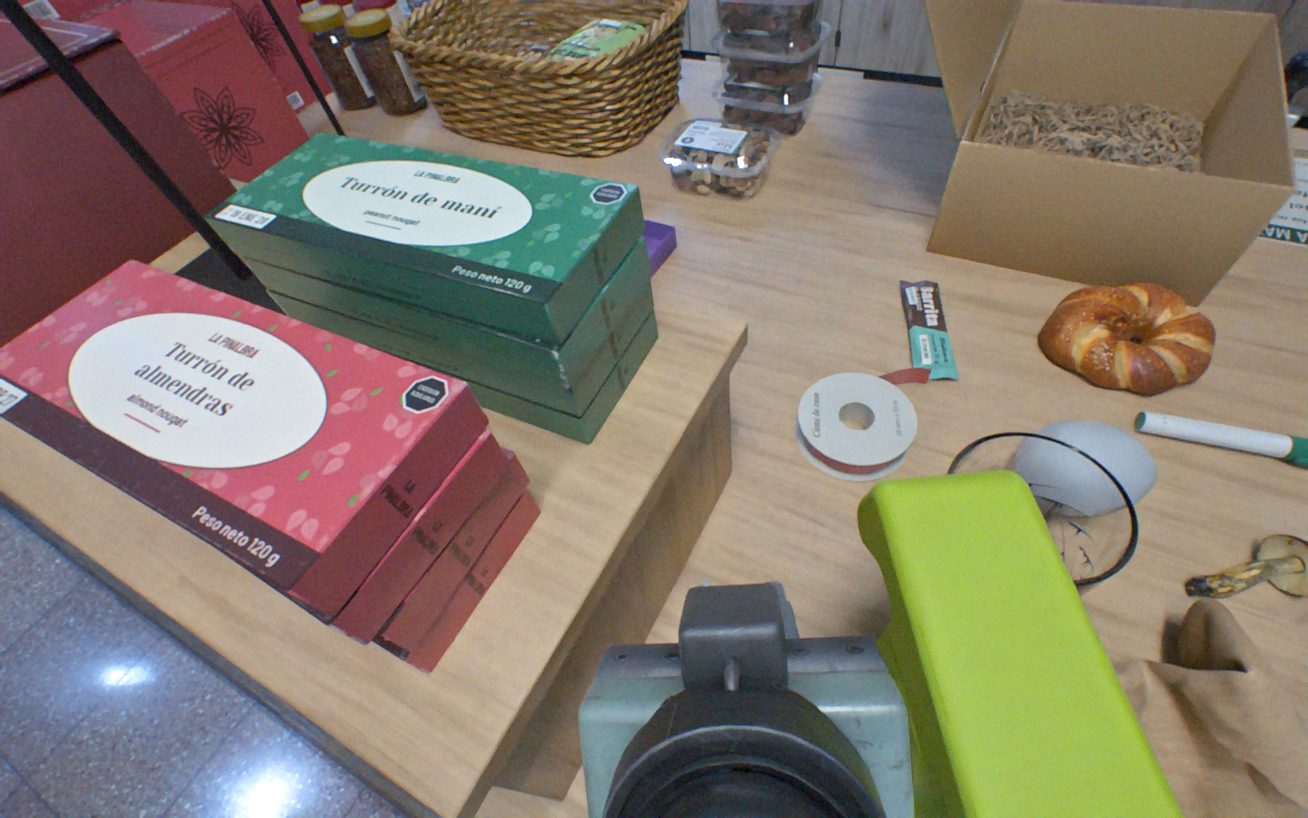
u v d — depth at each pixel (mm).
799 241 592
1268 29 541
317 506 162
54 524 278
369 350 197
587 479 262
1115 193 451
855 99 746
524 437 279
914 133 686
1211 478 398
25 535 1470
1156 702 303
